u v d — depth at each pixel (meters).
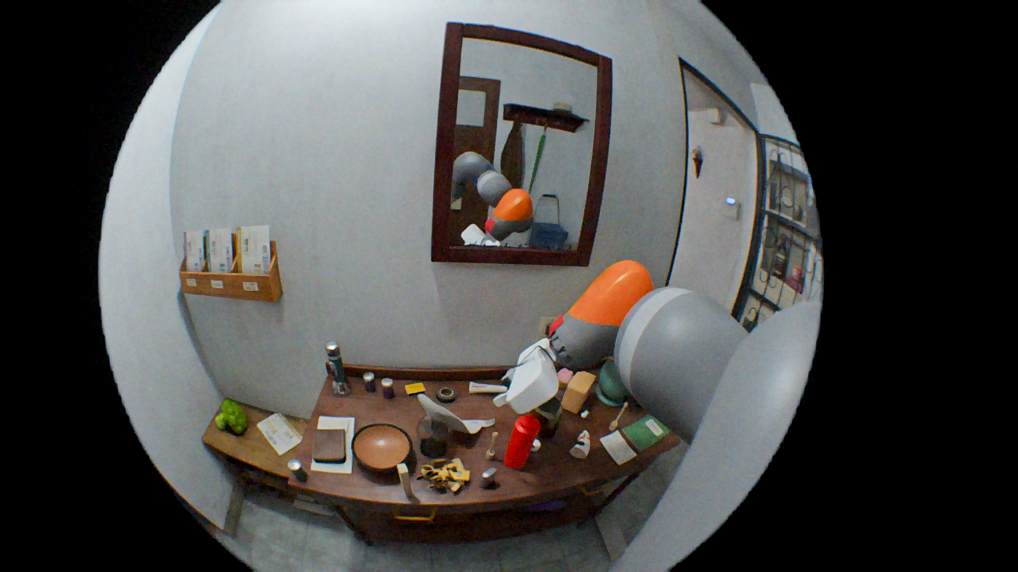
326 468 0.487
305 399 0.897
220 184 0.592
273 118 0.556
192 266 0.639
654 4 0.434
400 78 0.570
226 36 0.369
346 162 0.636
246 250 0.661
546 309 0.837
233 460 0.703
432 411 0.616
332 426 0.621
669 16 0.450
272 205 0.646
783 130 0.370
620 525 0.664
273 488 0.808
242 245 0.657
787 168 0.489
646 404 0.201
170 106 0.373
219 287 0.644
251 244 0.662
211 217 0.621
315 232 0.690
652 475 0.889
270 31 0.429
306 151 0.609
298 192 0.645
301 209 0.663
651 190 0.729
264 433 0.776
